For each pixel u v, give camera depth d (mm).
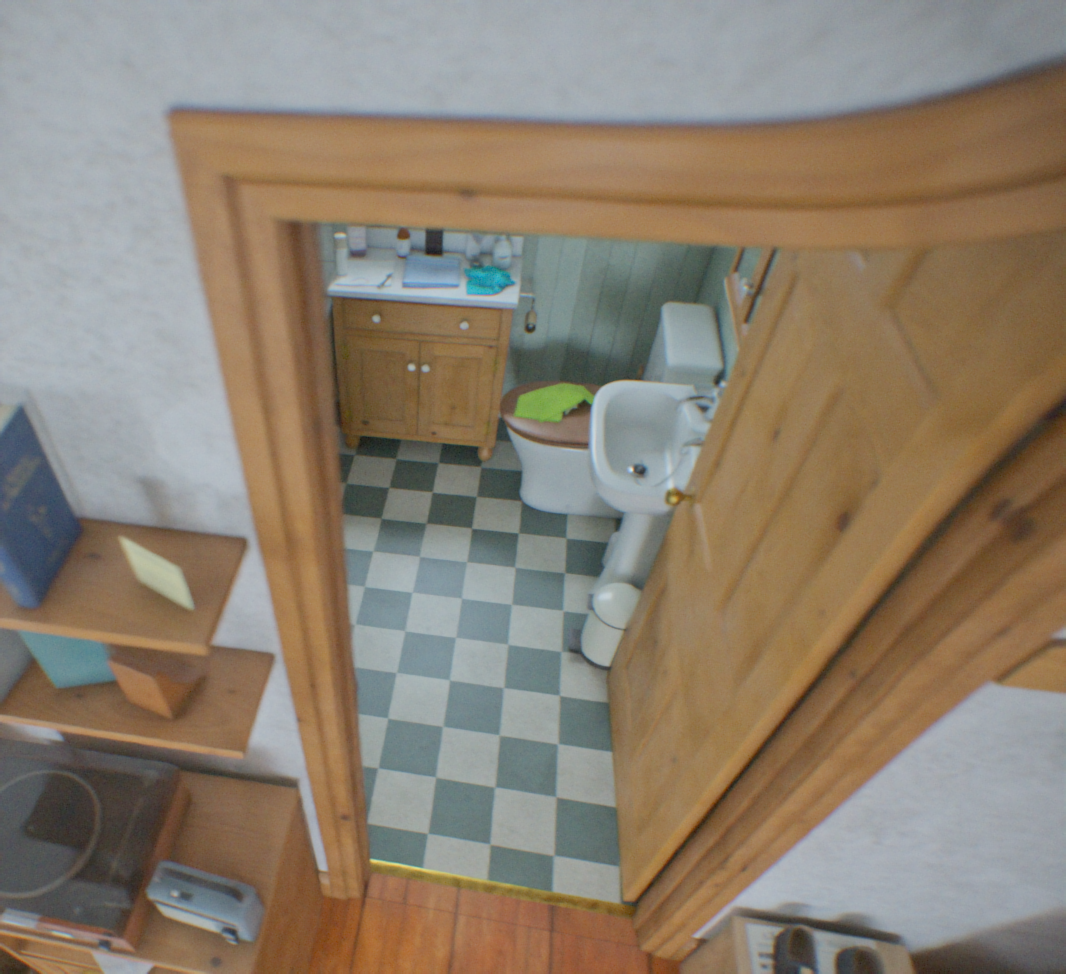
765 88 567
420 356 3097
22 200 737
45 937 1506
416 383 3202
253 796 1674
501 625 2915
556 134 591
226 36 599
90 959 1764
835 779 1268
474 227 669
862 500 1128
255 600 1194
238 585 1171
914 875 1519
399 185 652
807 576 1283
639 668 2313
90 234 753
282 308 767
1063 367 818
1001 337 882
